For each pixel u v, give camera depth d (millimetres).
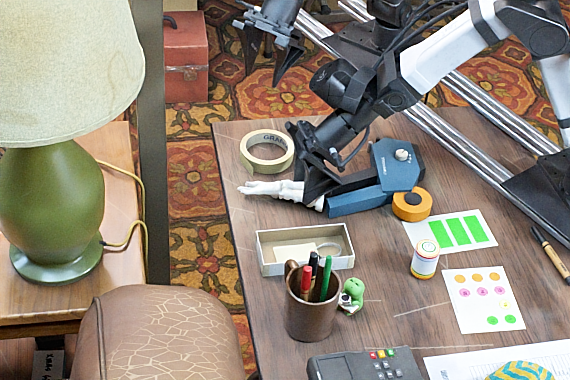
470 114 1853
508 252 1586
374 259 1554
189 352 1072
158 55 1642
